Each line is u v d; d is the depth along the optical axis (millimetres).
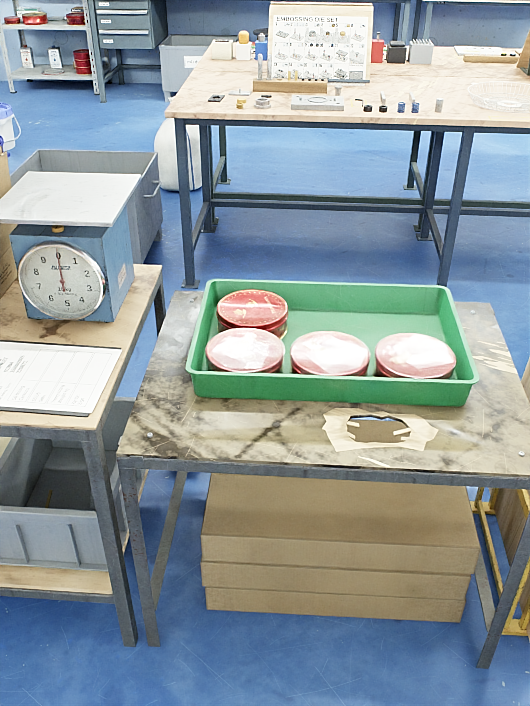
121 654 1648
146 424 1361
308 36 3005
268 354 1456
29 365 1397
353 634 1696
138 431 1344
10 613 1738
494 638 1548
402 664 1631
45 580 1572
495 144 4862
